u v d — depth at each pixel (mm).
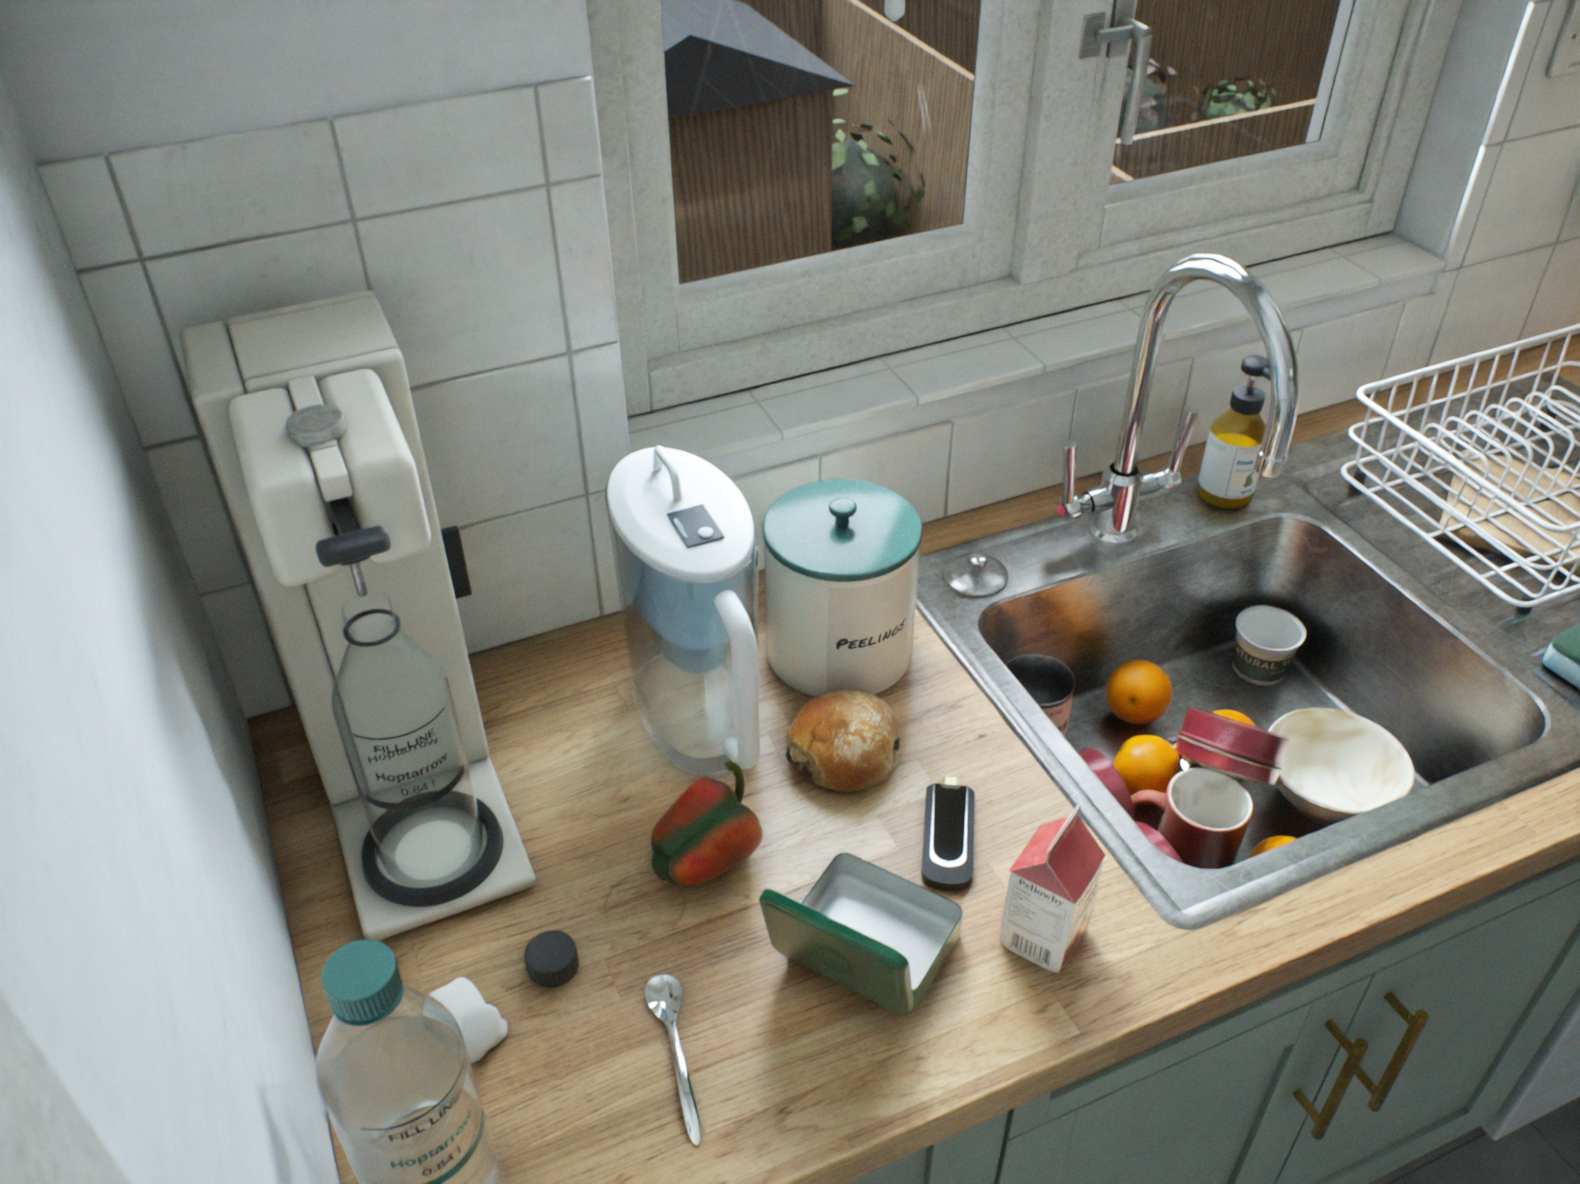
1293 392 1158
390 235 1055
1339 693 1521
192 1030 580
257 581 1006
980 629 1365
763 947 1081
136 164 950
